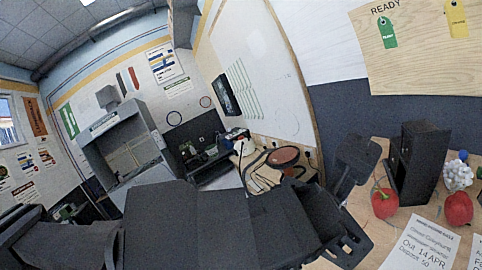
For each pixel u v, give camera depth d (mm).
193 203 76
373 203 252
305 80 808
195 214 71
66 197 1620
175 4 1218
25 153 953
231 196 79
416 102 283
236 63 1322
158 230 62
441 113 195
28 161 986
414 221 160
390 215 209
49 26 874
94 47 1889
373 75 407
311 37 597
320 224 90
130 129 2312
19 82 865
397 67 296
